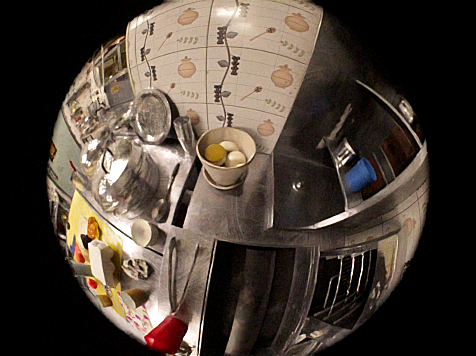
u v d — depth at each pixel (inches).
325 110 13.82
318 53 6.59
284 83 13.47
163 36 5.72
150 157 16.70
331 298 8.97
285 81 13.14
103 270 5.13
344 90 9.46
